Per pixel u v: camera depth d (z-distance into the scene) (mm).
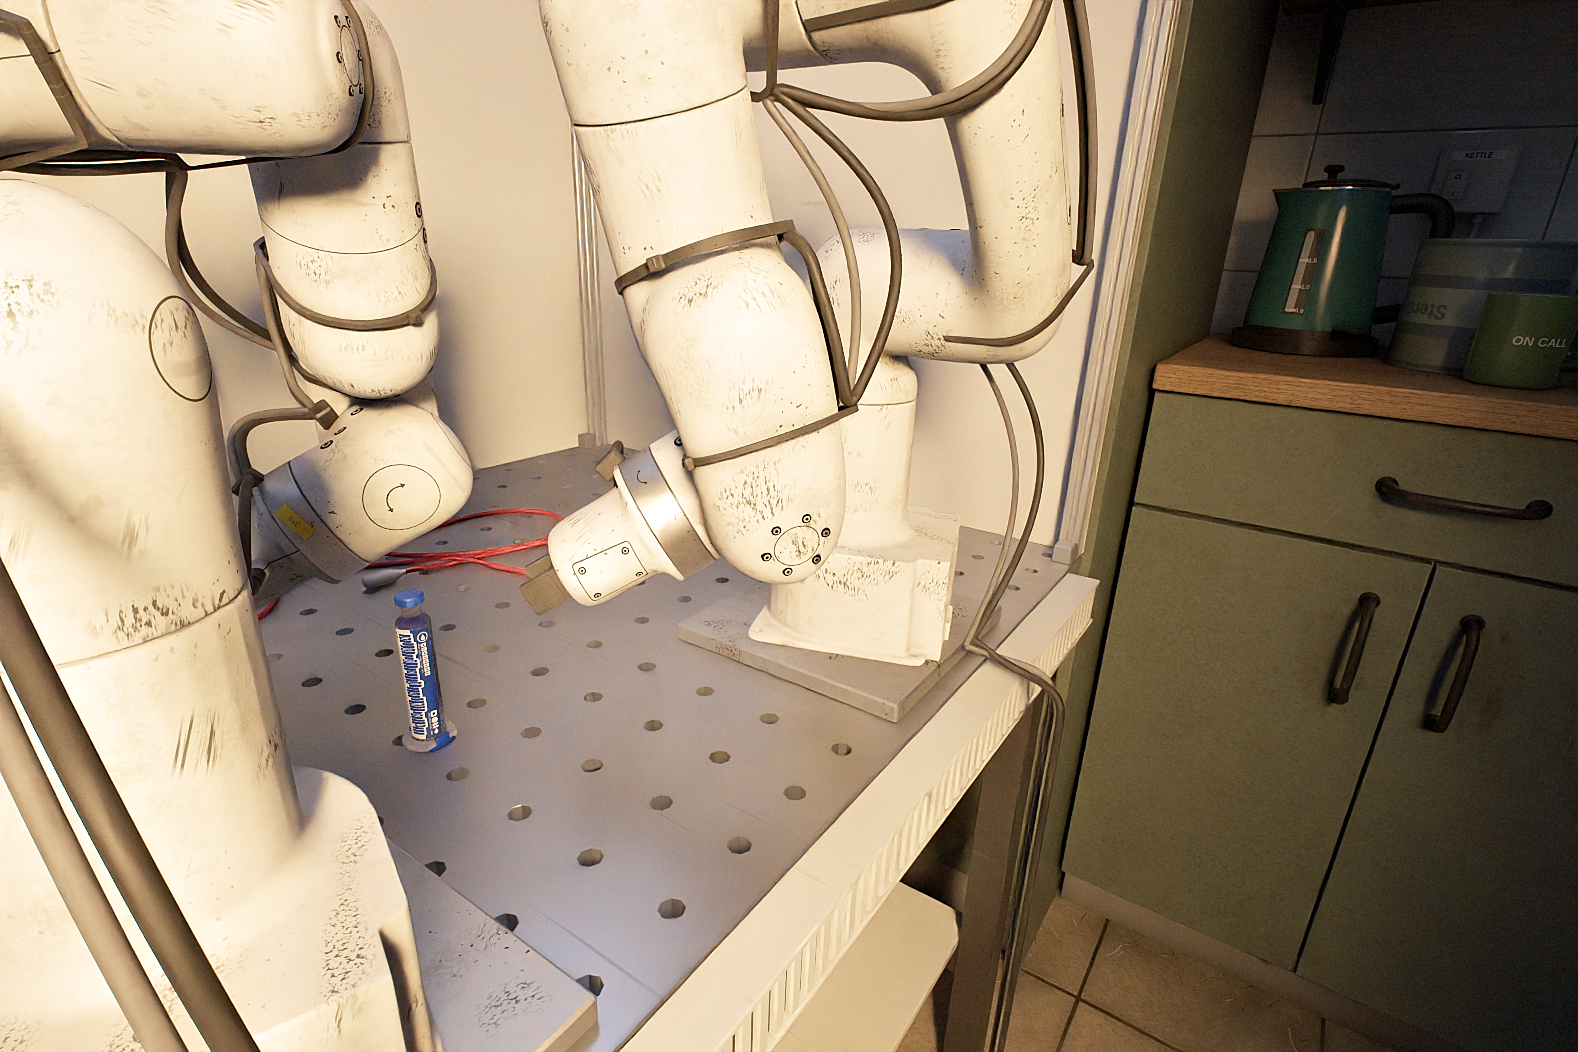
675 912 371
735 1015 317
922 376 844
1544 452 795
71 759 125
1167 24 623
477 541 777
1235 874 1093
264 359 776
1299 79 1195
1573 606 815
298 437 818
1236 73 1008
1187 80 794
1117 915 1283
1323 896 1035
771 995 343
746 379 339
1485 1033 971
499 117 921
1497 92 1081
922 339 491
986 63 328
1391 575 896
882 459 540
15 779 126
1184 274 1025
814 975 381
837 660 553
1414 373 941
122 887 126
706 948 342
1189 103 824
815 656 557
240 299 748
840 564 541
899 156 793
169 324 195
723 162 333
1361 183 1013
